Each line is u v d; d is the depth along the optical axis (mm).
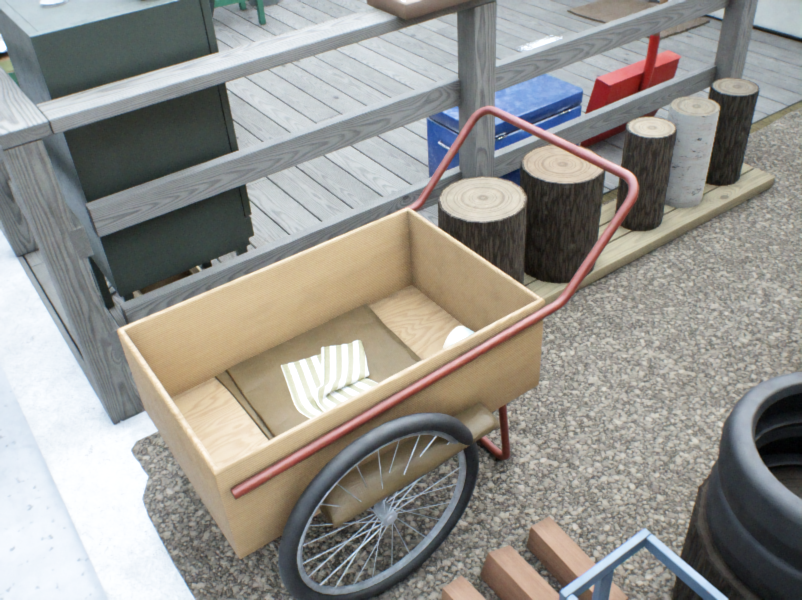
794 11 4237
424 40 4627
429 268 2121
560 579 1826
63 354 2594
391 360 1987
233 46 4742
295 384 1940
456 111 2988
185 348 1893
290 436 1494
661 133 2661
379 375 1944
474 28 2395
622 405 2263
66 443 2281
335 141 2384
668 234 2848
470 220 2291
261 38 4821
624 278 2728
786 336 2446
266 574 1901
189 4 2016
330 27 2179
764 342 2431
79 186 2111
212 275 2359
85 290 2065
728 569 1502
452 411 1763
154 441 2264
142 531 2023
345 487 1628
